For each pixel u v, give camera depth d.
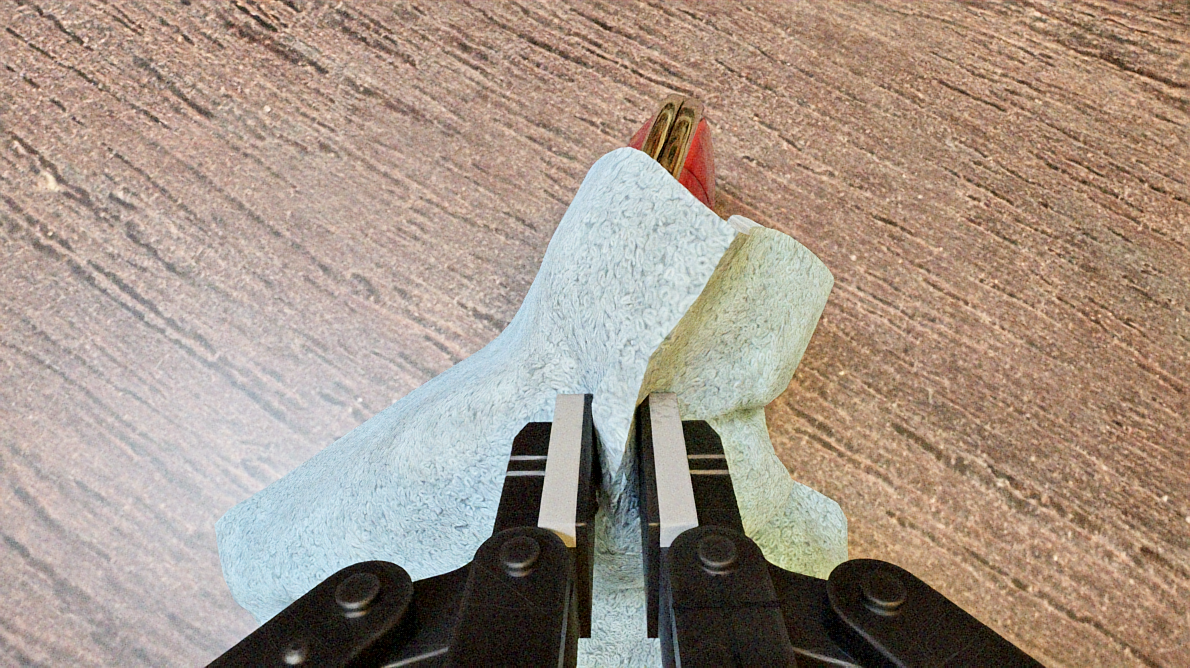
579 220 0.128
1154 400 0.226
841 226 0.243
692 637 0.073
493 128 0.252
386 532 0.154
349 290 0.232
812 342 0.230
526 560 0.081
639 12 0.270
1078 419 0.224
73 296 0.229
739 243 0.107
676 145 0.146
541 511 0.093
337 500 0.165
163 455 0.214
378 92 0.256
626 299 0.113
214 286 0.231
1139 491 0.217
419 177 0.245
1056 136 0.256
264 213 0.240
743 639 0.072
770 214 0.244
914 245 0.241
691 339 0.126
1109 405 0.225
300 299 0.230
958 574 0.208
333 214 0.240
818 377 0.226
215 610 0.200
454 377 0.188
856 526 0.212
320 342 0.226
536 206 0.243
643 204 0.116
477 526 0.146
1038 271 0.239
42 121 0.249
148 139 0.247
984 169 0.251
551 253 0.135
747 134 0.254
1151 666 0.201
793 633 0.079
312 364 0.223
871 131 0.255
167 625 0.199
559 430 0.110
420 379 0.223
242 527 0.195
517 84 0.258
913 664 0.069
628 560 0.129
